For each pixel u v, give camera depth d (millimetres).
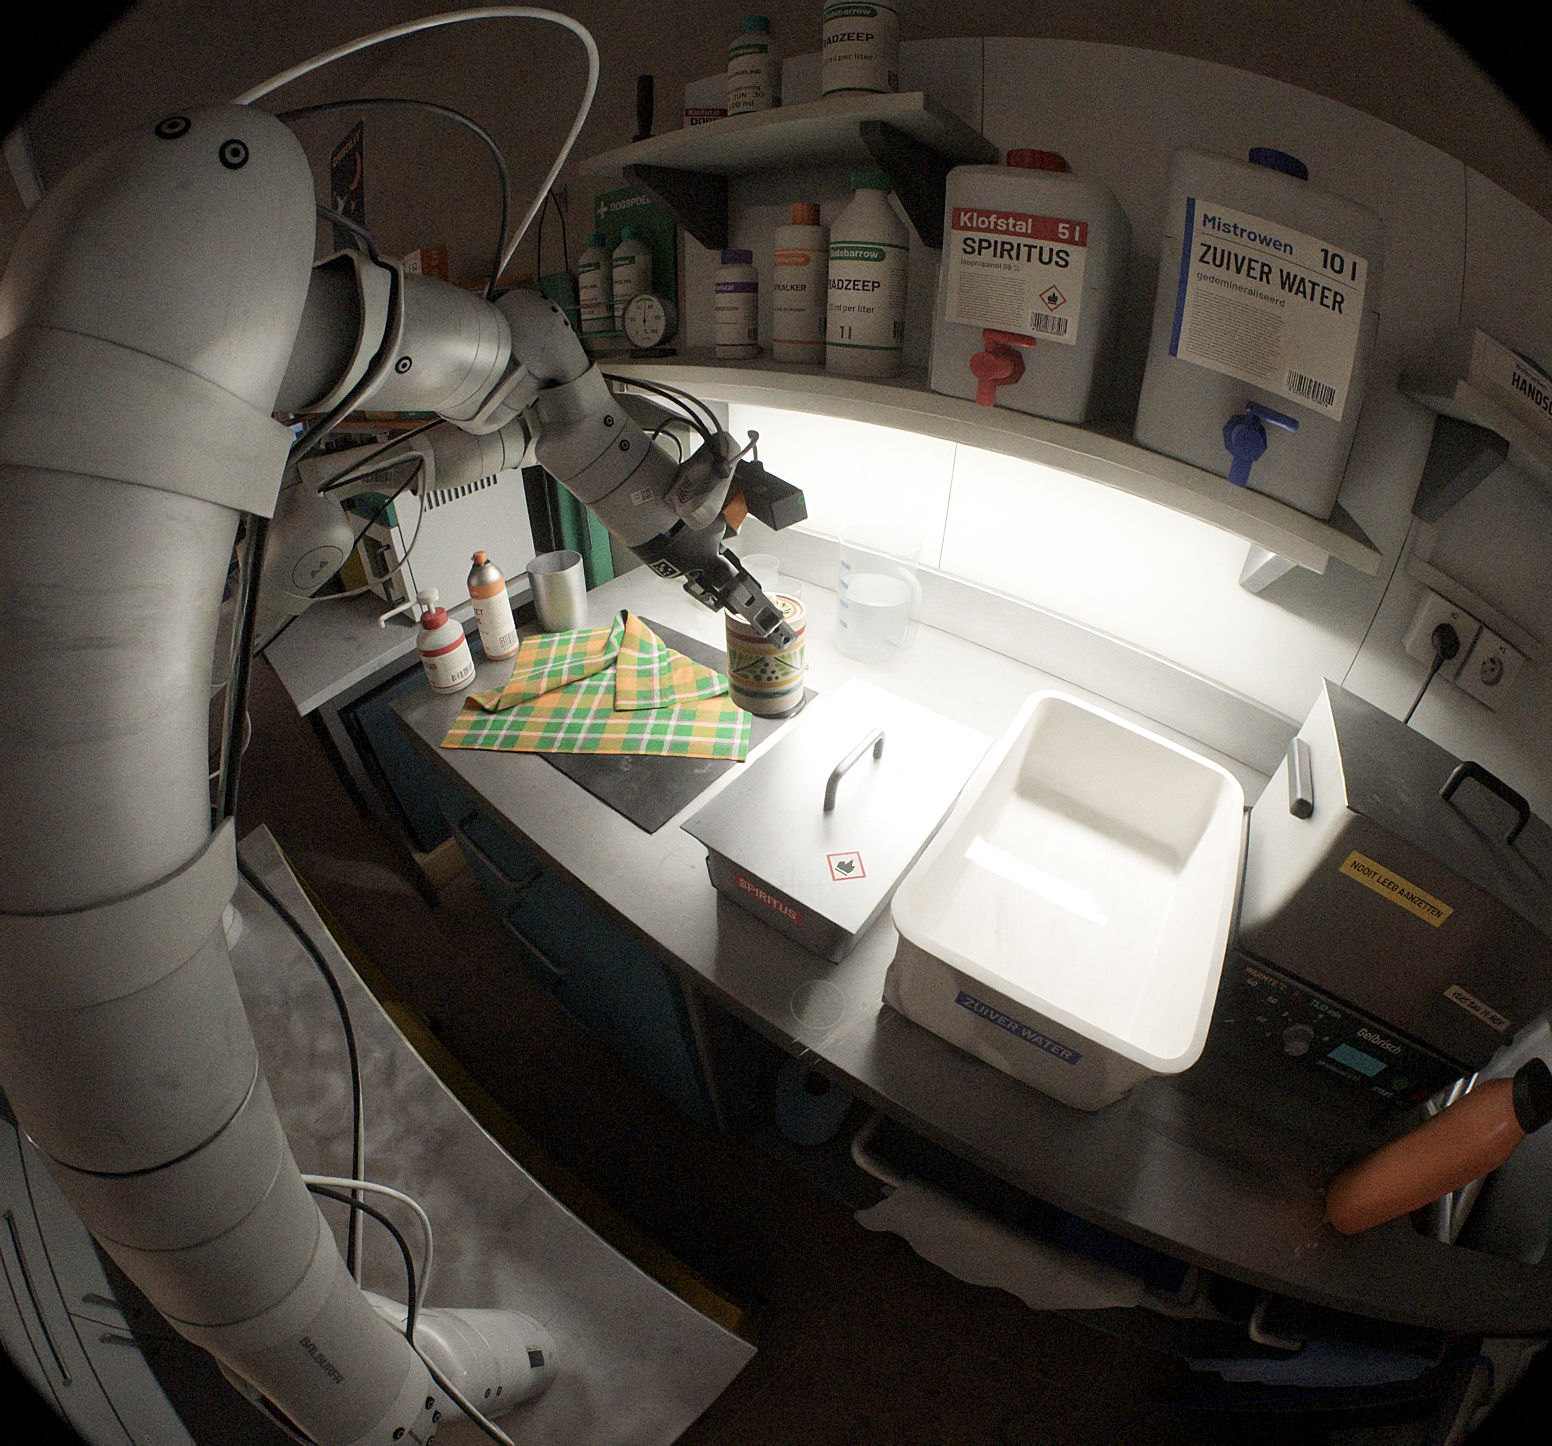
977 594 831
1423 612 410
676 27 494
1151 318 492
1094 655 762
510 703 734
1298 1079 357
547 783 645
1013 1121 379
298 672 1091
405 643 1172
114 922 66
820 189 611
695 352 783
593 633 880
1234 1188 301
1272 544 389
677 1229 957
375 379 140
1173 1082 383
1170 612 675
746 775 535
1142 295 481
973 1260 407
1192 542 610
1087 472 471
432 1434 123
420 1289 187
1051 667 815
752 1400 674
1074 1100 369
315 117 878
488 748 684
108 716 66
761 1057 971
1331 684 366
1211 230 262
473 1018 1287
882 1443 587
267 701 2259
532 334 298
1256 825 435
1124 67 293
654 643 844
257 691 2323
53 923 52
